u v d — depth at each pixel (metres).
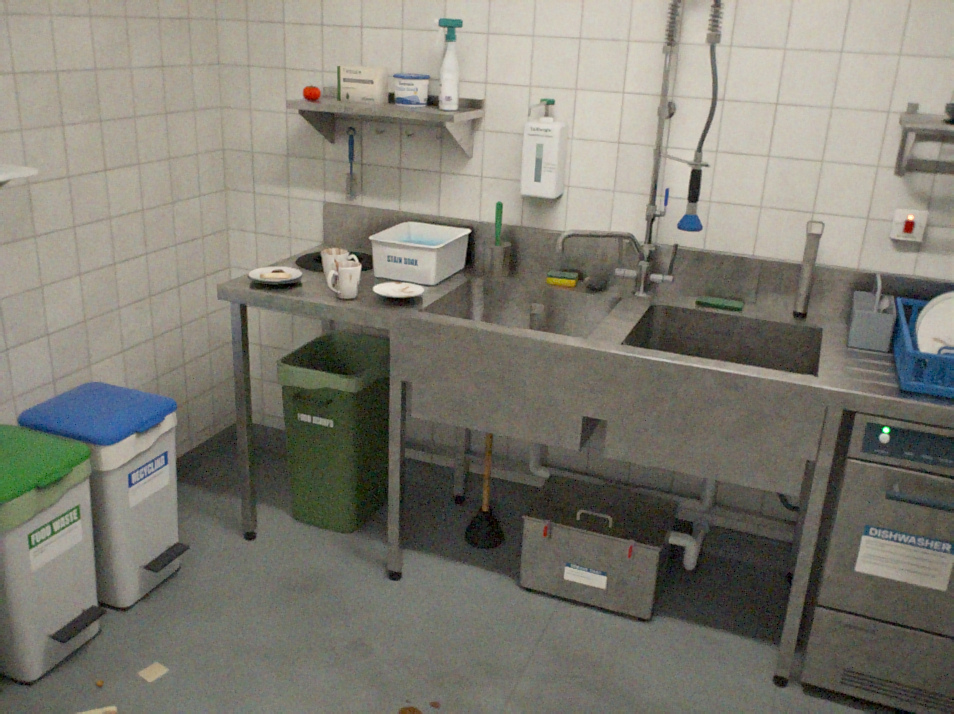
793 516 2.989
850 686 2.413
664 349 2.811
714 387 2.293
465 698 2.411
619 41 2.724
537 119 2.890
